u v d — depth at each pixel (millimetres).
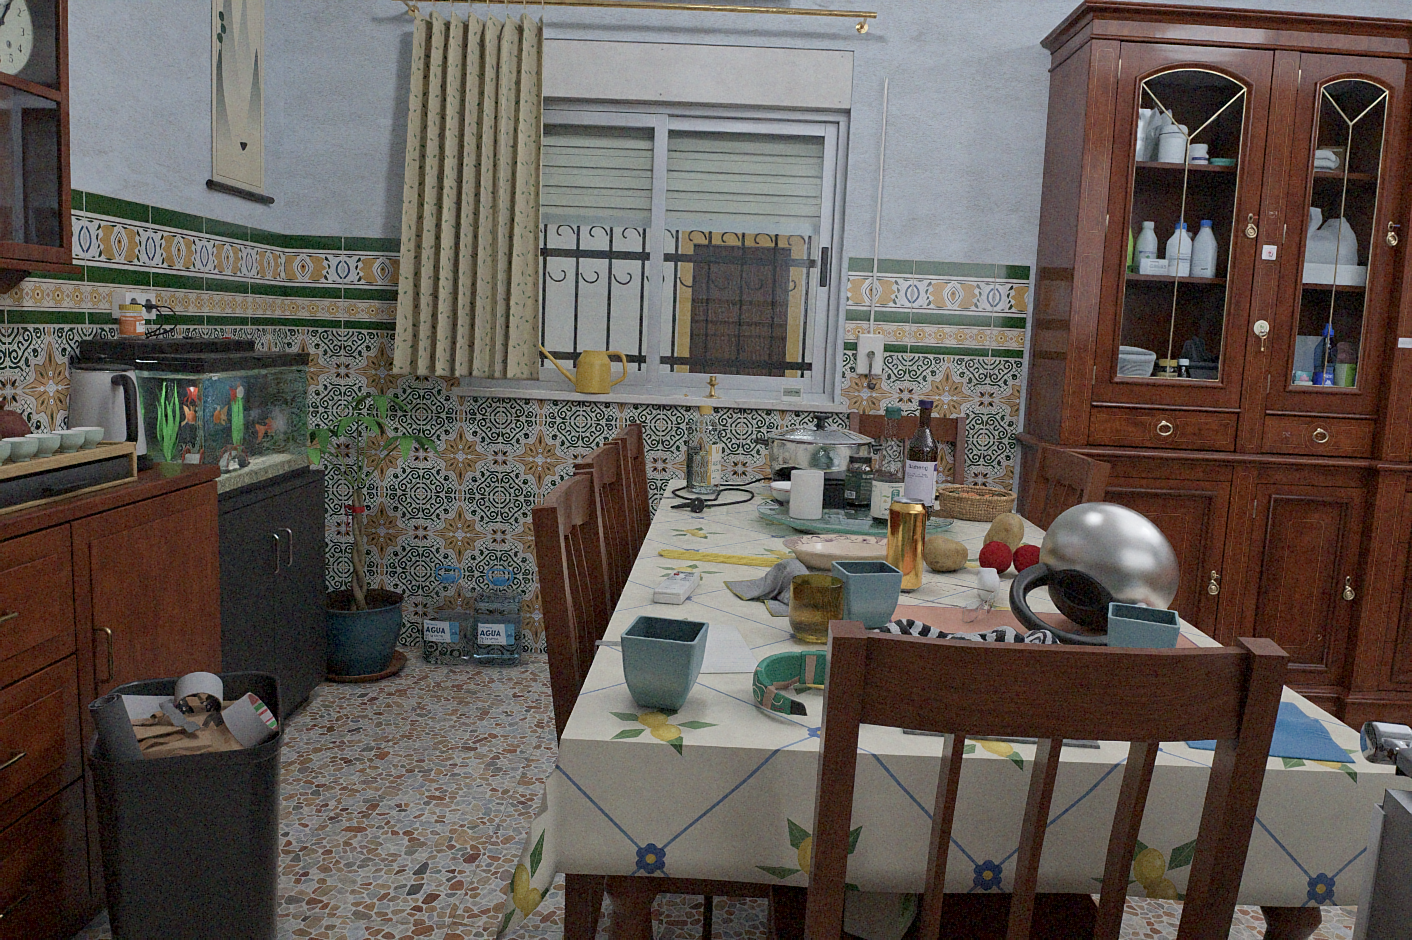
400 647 3653
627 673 1143
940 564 1885
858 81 3400
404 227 3317
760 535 2186
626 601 1611
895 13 3370
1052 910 1286
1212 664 876
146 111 2633
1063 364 3130
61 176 2105
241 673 1921
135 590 1941
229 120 3066
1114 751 1089
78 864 1793
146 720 1726
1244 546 3168
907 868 1061
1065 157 3189
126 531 1904
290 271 3505
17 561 1607
